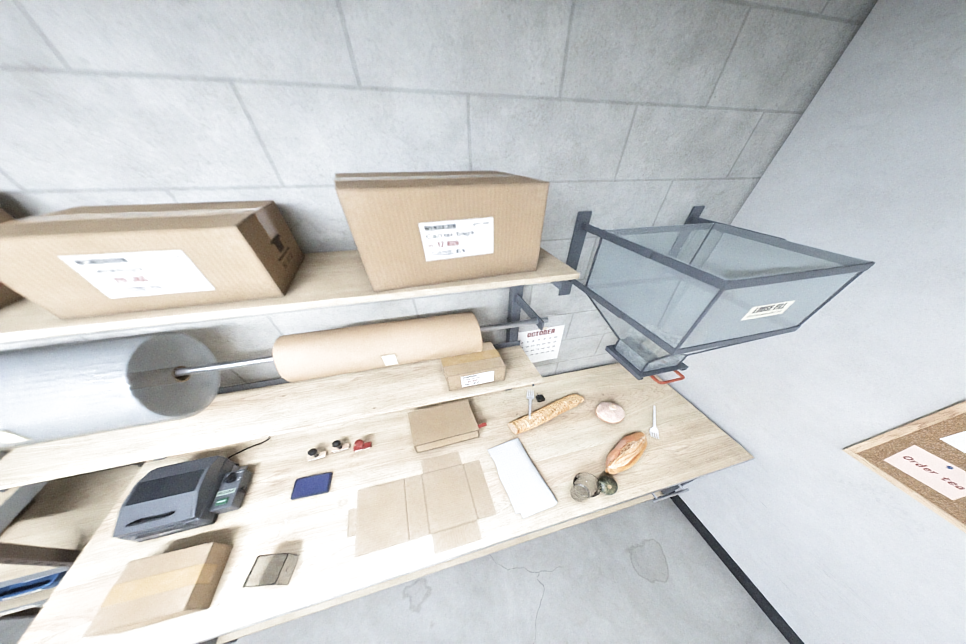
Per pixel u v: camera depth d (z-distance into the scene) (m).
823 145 0.806
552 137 0.697
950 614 0.789
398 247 0.499
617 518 1.646
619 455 1.087
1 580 0.837
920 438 0.759
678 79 0.678
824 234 0.847
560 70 0.606
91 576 0.808
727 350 1.202
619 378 1.519
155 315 0.465
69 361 0.538
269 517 0.940
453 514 0.954
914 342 0.737
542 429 1.243
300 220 0.681
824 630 1.103
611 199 0.865
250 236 0.458
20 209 0.541
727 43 0.652
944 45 0.608
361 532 0.906
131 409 0.554
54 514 0.983
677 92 0.698
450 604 1.331
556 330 1.268
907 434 0.779
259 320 0.843
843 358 0.871
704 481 1.477
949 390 0.704
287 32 0.474
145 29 0.436
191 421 0.840
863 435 0.869
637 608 1.330
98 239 0.389
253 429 0.821
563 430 1.241
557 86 0.625
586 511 0.971
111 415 0.550
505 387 0.976
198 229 0.413
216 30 0.453
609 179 0.816
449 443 1.122
